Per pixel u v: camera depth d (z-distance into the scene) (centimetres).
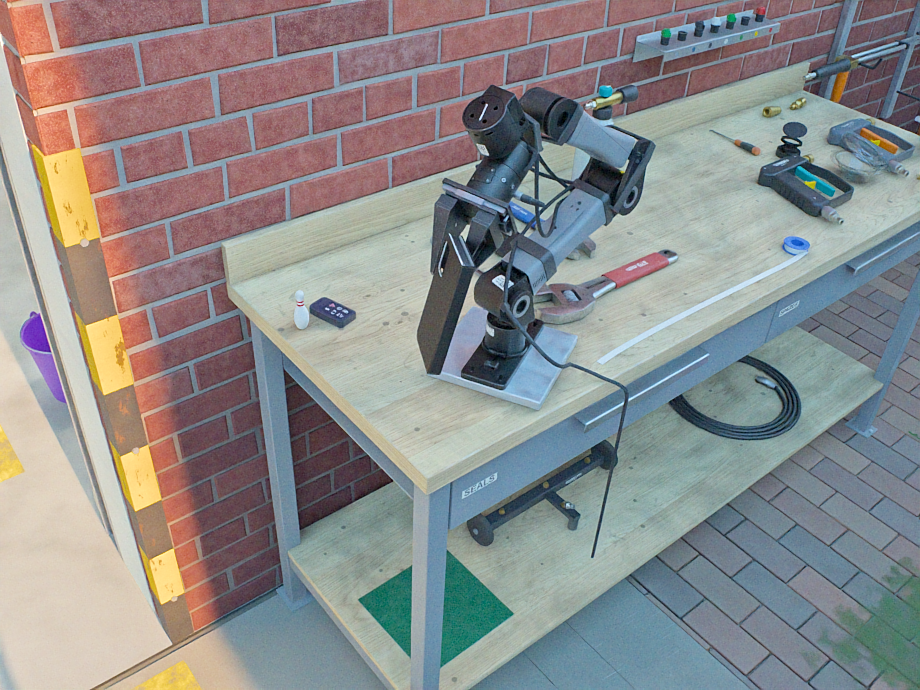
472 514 137.9
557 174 196.0
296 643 199.2
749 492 244.3
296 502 189.3
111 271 140.1
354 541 198.9
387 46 152.5
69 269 135.9
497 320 135.7
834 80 257.0
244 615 204.5
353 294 154.1
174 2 124.7
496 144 111.0
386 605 185.3
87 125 125.7
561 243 133.1
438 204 113.9
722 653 202.4
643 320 152.1
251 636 200.1
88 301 139.6
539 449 141.0
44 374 252.4
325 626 203.3
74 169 127.2
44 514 225.3
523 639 180.4
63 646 194.9
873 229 183.3
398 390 134.1
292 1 136.4
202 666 193.2
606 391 139.9
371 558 195.3
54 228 134.1
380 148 163.1
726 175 200.2
